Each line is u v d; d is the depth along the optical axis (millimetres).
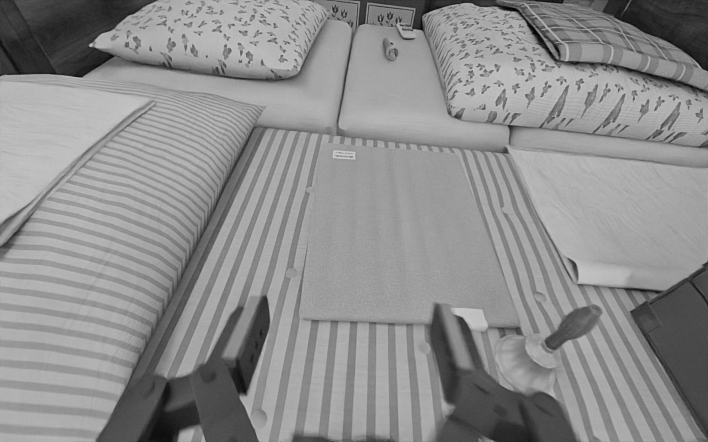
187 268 498
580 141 921
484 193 692
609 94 845
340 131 947
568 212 663
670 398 428
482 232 581
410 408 391
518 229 627
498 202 683
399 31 1386
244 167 677
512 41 933
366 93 971
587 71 846
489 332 469
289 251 539
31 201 365
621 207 692
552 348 382
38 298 325
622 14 1408
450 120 910
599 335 484
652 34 1247
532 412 100
